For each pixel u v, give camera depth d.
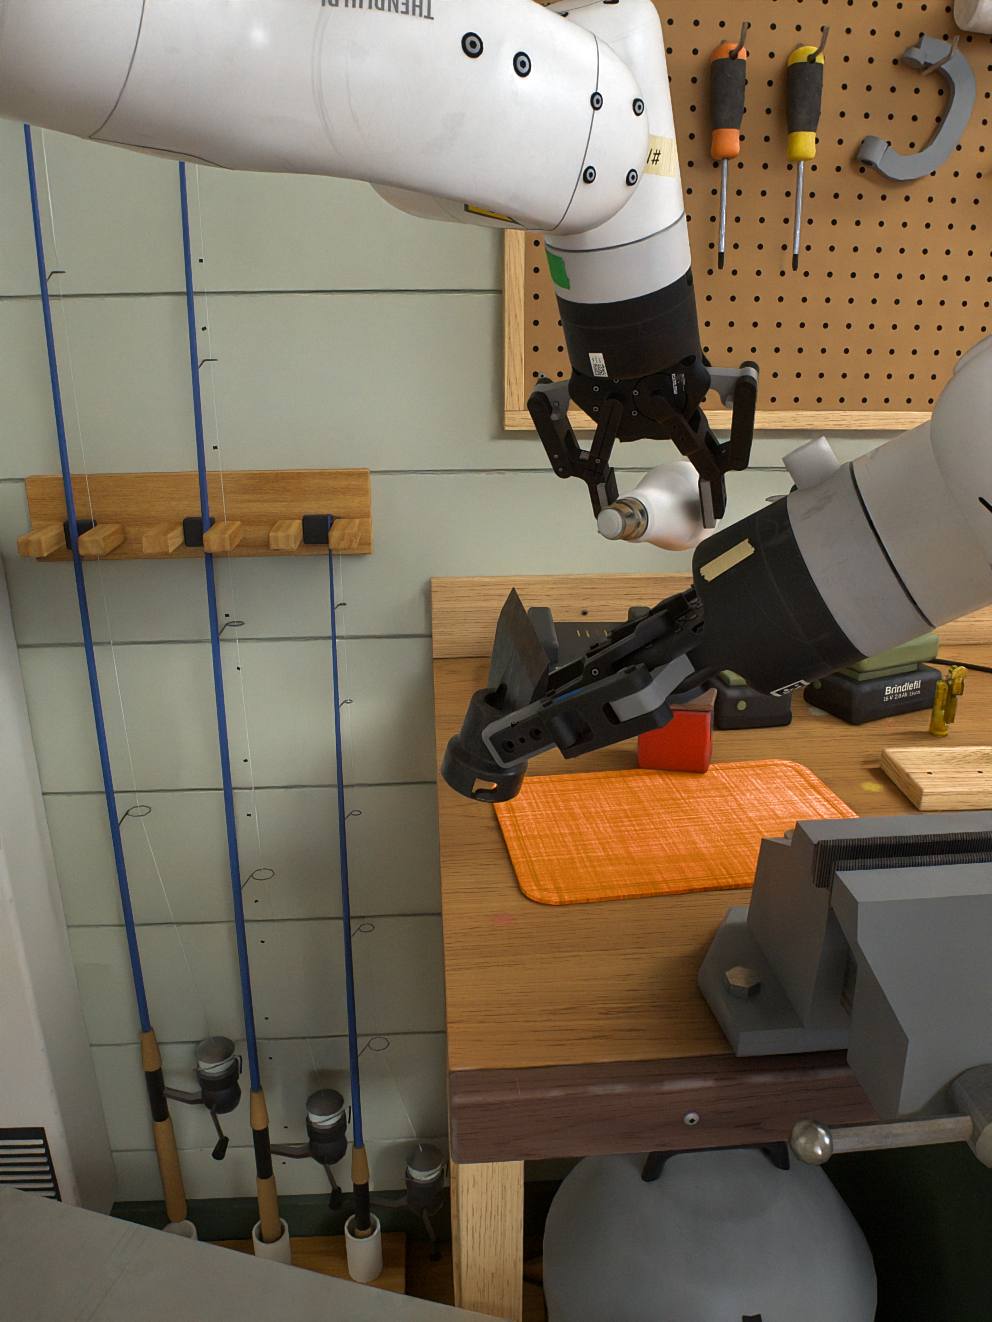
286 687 1.099
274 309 0.969
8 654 1.027
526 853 0.669
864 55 0.911
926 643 0.907
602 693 0.384
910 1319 1.006
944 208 0.963
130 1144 1.293
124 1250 0.551
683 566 1.089
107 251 0.938
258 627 1.073
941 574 0.345
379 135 0.324
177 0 0.289
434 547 1.060
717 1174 0.937
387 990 1.241
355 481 1.010
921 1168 0.987
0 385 0.970
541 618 0.964
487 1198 0.545
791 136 0.906
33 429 0.987
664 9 0.886
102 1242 0.555
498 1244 0.558
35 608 1.047
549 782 0.775
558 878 0.638
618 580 1.066
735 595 0.380
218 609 1.063
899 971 0.387
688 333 0.520
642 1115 0.469
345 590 1.068
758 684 0.393
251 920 1.199
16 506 1.010
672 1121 0.472
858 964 0.423
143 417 0.992
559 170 0.361
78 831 1.136
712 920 0.597
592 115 0.359
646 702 0.375
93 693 1.027
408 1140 1.326
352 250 0.957
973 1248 0.884
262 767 1.128
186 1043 1.247
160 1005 1.223
